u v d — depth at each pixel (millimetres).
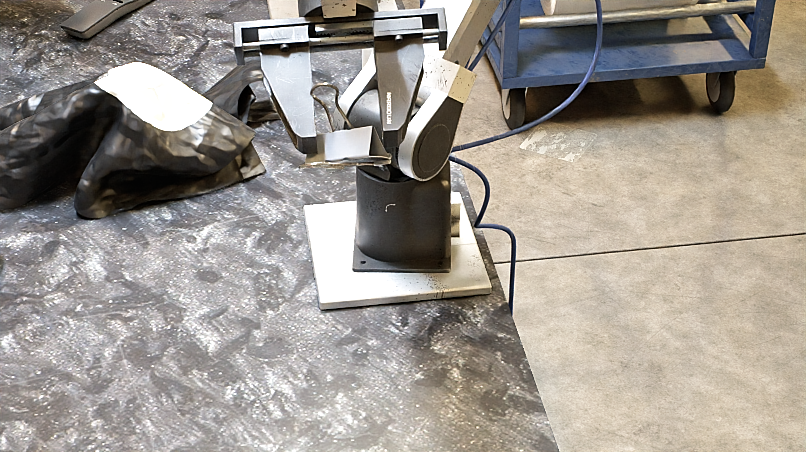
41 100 1433
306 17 992
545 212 2777
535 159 2937
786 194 2830
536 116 3081
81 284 1287
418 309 1257
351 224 1347
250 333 1229
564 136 3011
